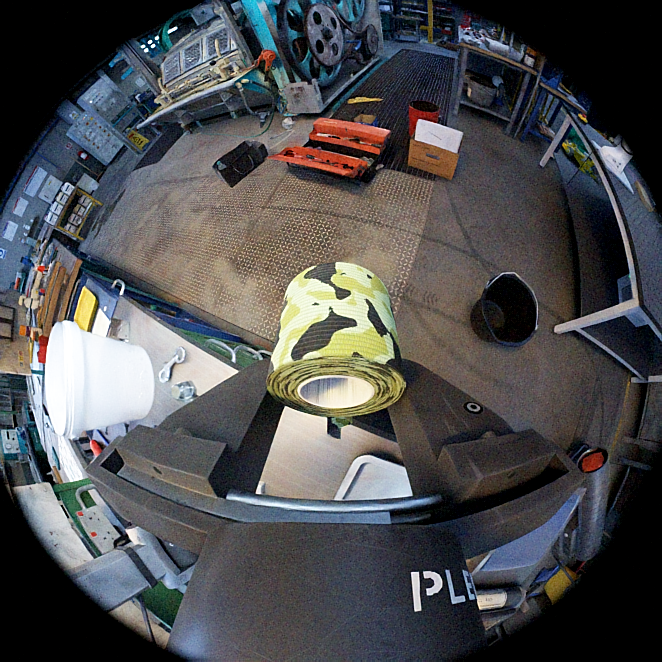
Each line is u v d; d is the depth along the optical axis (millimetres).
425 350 1097
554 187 1026
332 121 1202
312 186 1397
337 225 1304
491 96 915
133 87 2048
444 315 1103
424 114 1045
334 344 70
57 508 162
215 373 346
